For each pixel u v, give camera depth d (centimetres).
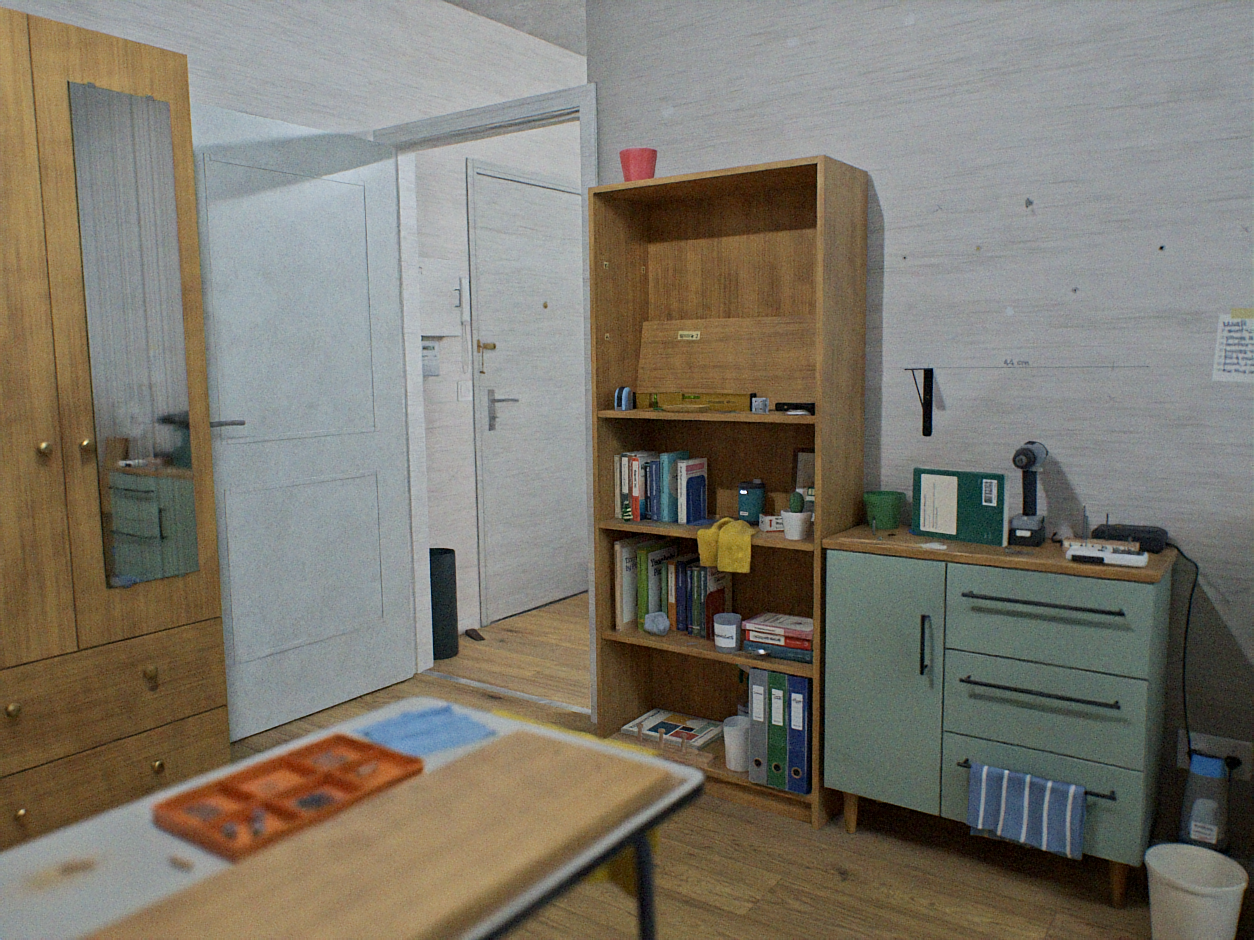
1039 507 244.9
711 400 277.8
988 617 223.2
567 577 507.6
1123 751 209.6
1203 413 222.4
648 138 299.4
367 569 361.3
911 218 255.9
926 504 245.2
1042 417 242.3
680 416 268.3
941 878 232.1
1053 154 234.8
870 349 265.8
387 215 359.9
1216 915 188.9
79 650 232.8
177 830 102.9
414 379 381.0
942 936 209.0
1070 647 213.7
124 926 83.1
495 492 459.1
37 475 222.0
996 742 225.2
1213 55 214.4
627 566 293.8
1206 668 227.3
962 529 238.6
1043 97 234.8
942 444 257.2
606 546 291.8
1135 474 231.7
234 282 310.8
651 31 295.0
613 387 290.3
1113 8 224.5
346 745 125.1
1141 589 204.4
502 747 120.4
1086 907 219.2
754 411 263.0
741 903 222.6
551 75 475.4
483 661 404.0
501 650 419.0
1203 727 228.9
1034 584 216.7
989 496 232.8
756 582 291.3
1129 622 206.4
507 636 440.0
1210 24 214.2
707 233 288.8
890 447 265.4
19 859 99.0
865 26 257.7
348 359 349.0
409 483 381.2
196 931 82.2
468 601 448.3
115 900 91.2
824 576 250.8
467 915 86.1
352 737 124.3
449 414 431.9
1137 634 205.7
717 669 302.3
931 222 253.0
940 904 221.1
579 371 506.3
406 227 371.9
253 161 313.6
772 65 273.8
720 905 221.9
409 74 402.7
